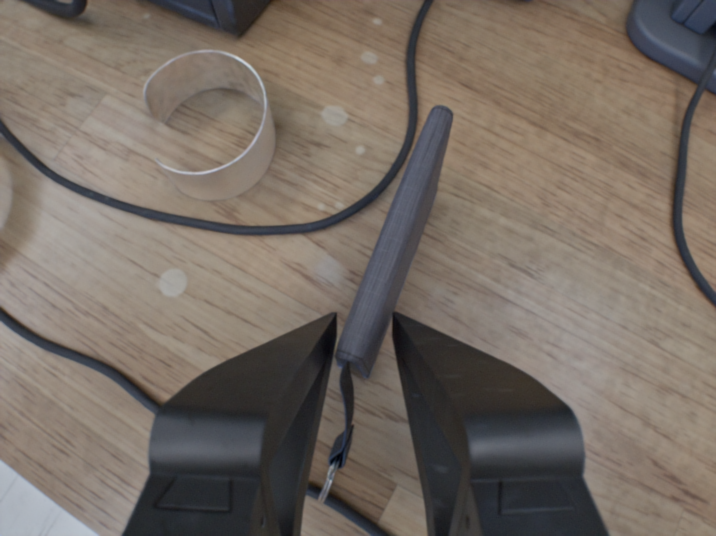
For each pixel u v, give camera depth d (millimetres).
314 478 157
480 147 195
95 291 173
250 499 65
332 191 188
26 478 153
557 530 60
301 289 176
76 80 201
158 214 179
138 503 64
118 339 168
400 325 128
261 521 70
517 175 192
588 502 63
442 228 184
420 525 153
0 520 275
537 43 213
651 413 166
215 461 68
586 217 188
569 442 67
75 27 210
